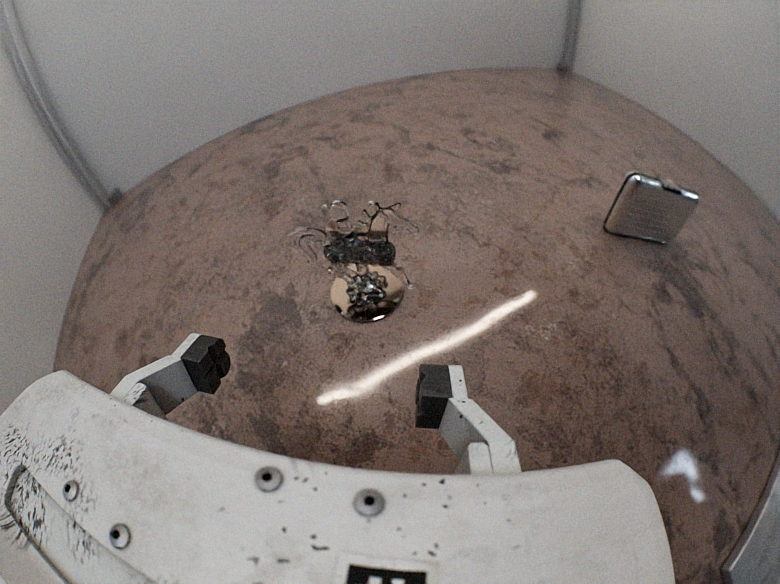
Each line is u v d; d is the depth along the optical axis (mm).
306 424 178
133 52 264
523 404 171
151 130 410
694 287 196
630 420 148
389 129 402
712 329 168
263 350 212
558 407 165
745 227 236
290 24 389
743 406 117
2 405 101
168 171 465
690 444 123
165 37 282
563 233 250
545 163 322
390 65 553
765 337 140
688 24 213
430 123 405
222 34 342
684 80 347
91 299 279
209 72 392
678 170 323
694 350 163
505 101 461
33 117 175
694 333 171
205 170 419
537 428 160
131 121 367
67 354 228
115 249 336
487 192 292
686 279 203
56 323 248
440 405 85
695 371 153
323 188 324
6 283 151
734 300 176
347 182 325
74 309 275
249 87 462
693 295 192
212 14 297
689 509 94
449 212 278
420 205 288
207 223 320
